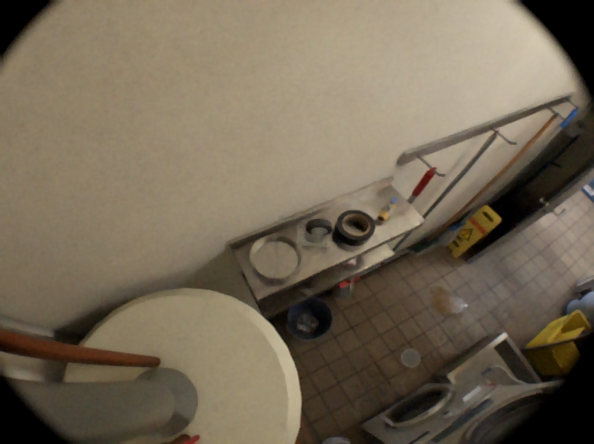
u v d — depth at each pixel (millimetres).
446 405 1361
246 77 419
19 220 429
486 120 957
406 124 739
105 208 507
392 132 741
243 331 693
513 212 2745
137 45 312
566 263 2496
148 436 511
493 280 2414
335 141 661
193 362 651
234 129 495
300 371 2025
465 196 1837
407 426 1347
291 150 615
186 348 668
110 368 634
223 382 628
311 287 1098
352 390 1952
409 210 946
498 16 523
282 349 687
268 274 805
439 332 2175
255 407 600
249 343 678
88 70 308
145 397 411
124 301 856
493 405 1072
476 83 719
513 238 2654
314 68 460
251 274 817
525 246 2604
